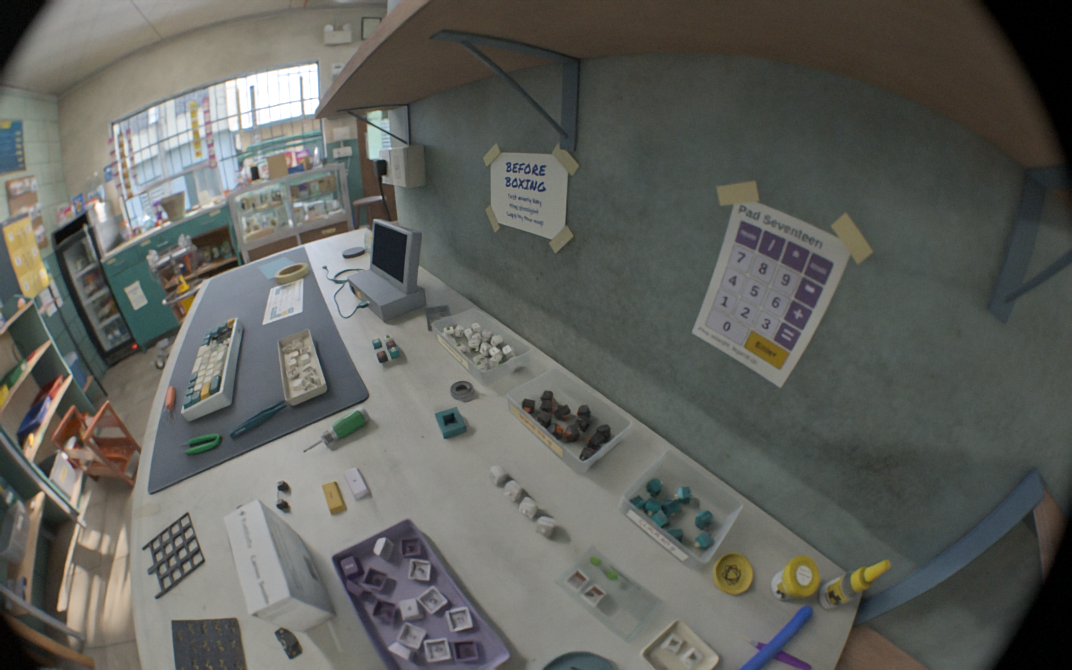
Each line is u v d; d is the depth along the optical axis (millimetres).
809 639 123
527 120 334
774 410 228
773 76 129
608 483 301
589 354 409
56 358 577
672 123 212
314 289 659
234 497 246
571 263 376
